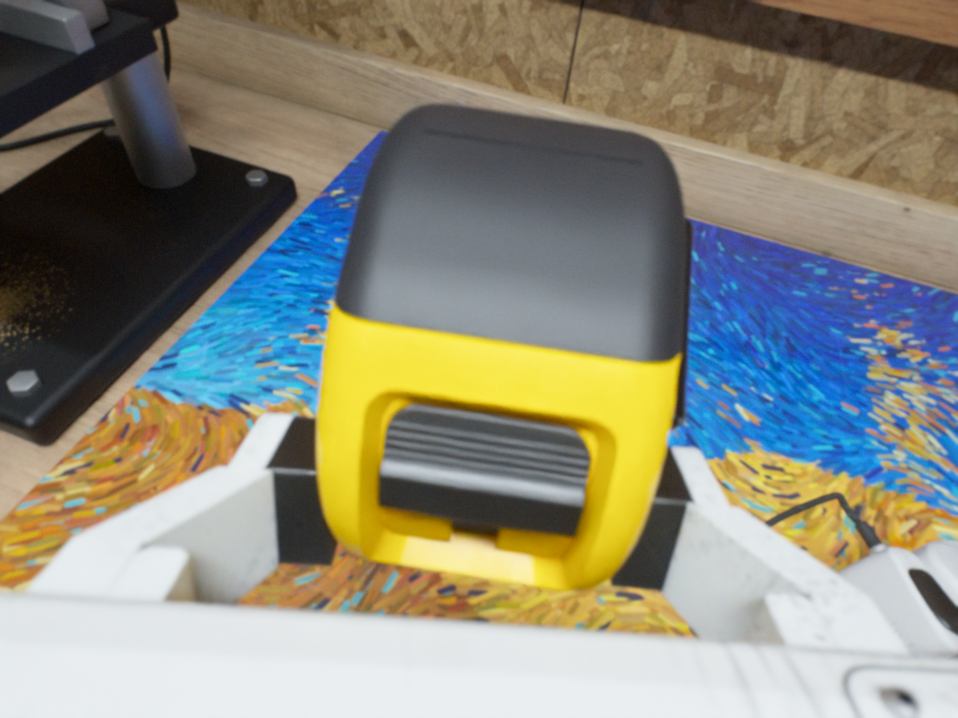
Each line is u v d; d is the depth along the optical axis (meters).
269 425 0.098
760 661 0.057
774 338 0.518
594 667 0.054
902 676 0.057
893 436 0.462
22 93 0.310
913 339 0.531
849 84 0.509
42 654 0.050
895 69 0.491
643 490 0.071
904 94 0.500
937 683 0.056
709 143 0.581
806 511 0.415
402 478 0.072
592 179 0.076
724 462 0.434
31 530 0.364
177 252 0.486
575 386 0.068
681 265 0.074
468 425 0.071
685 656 0.056
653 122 0.587
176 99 0.680
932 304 0.563
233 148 0.631
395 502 0.074
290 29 0.654
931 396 0.491
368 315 0.068
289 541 0.094
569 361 0.068
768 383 0.485
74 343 0.421
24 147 0.601
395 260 0.070
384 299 0.068
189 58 0.705
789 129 0.549
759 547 0.082
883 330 0.535
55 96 0.327
